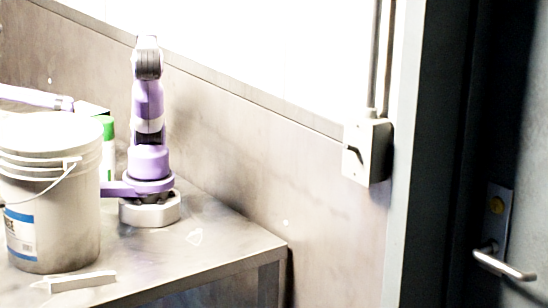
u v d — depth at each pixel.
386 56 1.701
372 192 1.802
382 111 1.737
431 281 1.823
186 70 2.279
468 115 1.717
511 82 1.686
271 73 1.999
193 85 2.269
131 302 1.824
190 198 2.254
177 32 2.284
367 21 1.725
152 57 1.861
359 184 1.829
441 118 1.696
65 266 1.877
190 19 2.225
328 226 1.935
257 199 2.133
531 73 1.646
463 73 1.698
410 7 1.611
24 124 1.944
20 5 3.063
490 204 1.766
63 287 1.810
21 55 3.137
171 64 2.333
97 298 1.793
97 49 2.660
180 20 2.263
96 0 2.609
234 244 2.030
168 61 2.342
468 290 1.870
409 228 1.733
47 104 1.976
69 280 1.810
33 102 1.974
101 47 2.637
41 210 1.820
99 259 1.943
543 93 1.633
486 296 1.833
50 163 1.787
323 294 1.994
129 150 2.085
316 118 1.898
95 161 1.866
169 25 2.309
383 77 1.718
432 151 1.708
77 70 2.796
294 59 1.925
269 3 1.959
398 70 1.682
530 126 1.669
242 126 2.128
